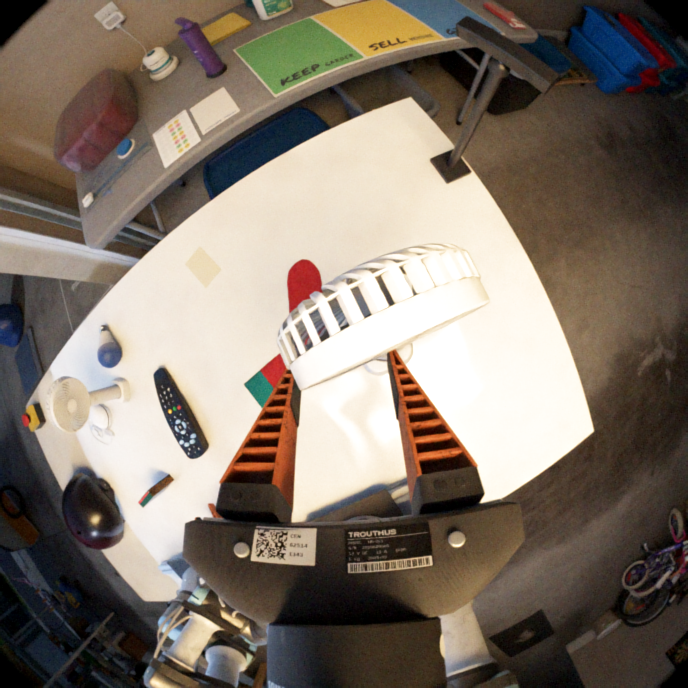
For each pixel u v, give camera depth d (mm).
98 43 310
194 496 588
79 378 594
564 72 671
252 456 127
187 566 572
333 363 115
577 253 1165
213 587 74
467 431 534
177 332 559
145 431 585
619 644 844
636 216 1098
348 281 142
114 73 403
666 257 1091
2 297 1478
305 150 514
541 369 514
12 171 445
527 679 1422
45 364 1445
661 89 774
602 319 1178
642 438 1193
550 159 1131
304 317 117
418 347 529
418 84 893
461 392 529
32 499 1638
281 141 1153
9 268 579
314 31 476
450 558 77
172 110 522
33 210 538
